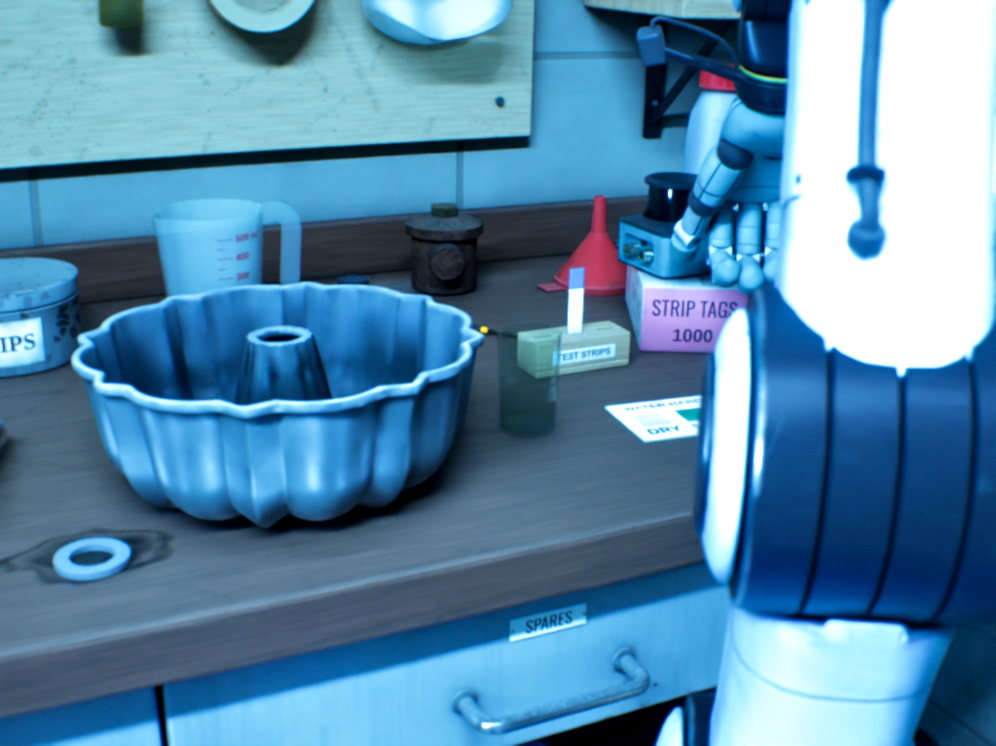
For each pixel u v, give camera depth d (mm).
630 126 1413
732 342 410
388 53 1234
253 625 659
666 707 1747
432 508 774
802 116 407
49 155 1117
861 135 382
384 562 705
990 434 371
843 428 377
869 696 434
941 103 384
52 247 1147
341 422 686
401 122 1264
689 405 952
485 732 748
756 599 406
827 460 378
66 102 1109
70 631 622
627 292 1209
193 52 1147
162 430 685
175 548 713
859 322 387
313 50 1199
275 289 899
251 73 1178
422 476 763
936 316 383
